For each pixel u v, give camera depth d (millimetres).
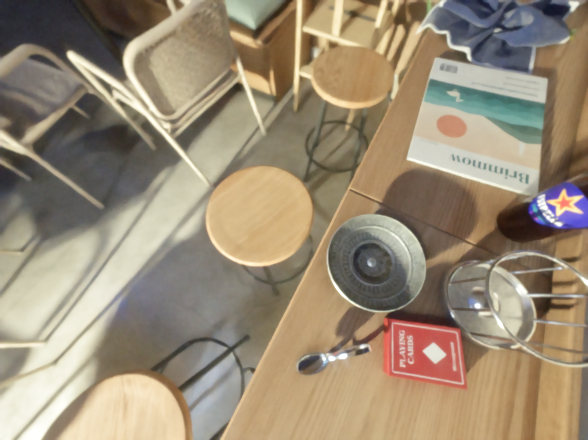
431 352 285
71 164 1545
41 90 1182
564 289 310
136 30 1748
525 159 396
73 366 1137
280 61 1491
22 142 1052
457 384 274
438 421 278
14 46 1936
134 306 1226
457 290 325
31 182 1499
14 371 1138
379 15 1033
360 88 867
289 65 1618
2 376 1132
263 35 1327
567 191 270
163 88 922
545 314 317
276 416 280
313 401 285
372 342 307
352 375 294
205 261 1305
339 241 341
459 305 318
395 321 298
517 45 491
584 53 487
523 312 315
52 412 1079
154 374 553
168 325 1191
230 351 927
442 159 399
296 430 276
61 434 518
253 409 283
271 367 298
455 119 429
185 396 1084
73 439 516
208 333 1175
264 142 1588
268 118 1662
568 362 226
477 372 294
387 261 342
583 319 288
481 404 283
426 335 292
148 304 1228
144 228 1379
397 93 462
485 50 496
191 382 653
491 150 404
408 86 468
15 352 1165
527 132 416
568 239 336
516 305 318
